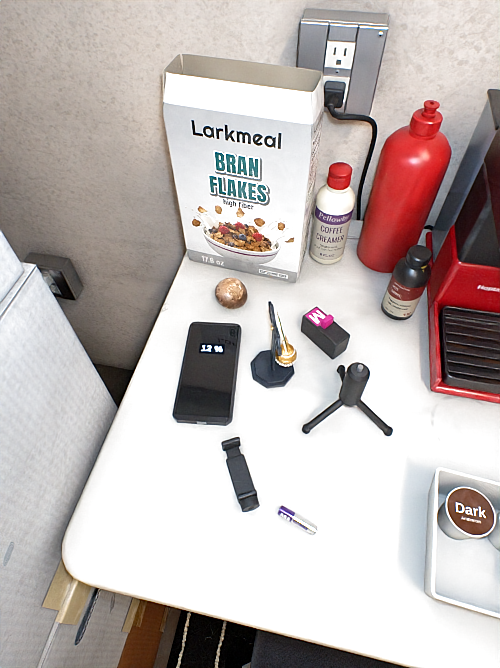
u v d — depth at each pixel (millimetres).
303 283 663
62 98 710
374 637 402
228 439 496
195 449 509
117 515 467
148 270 1012
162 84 657
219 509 470
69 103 714
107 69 656
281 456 504
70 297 1090
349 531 456
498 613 409
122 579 431
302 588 426
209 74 513
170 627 1021
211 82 465
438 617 411
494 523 416
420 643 399
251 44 588
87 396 477
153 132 725
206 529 458
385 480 487
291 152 493
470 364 532
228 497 477
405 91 595
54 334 396
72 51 646
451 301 586
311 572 434
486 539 448
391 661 397
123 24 602
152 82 658
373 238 631
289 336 604
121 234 935
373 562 439
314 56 544
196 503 473
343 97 551
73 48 642
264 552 445
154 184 810
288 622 409
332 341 556
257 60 603
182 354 588
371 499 475
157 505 472
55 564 465
